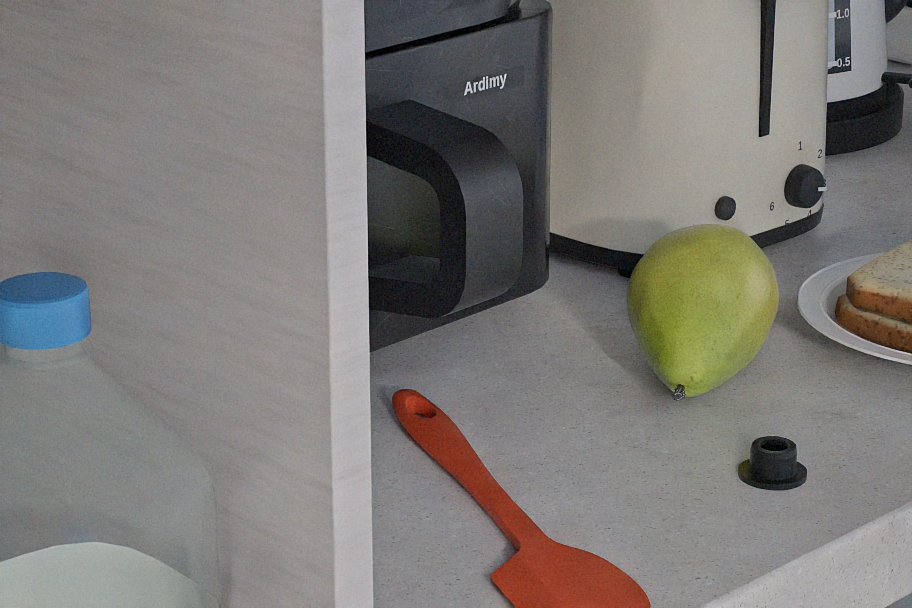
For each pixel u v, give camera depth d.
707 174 1.229
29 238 0.904
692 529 0.967
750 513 0.981
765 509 0.984
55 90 0.864
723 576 0.927
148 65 0.816
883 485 1.006
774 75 1.243
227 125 0.791
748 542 0.955
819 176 1.273
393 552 0.947
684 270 1.084
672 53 1.199
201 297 0.828
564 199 1.256
